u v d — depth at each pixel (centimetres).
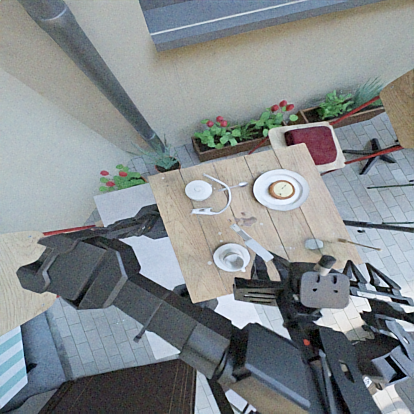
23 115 55.3
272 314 112.4
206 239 47.1
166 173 49.2
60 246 16.8
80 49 39.7
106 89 52.6
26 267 16.9
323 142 73.3
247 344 11.2
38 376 107.5
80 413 85.9
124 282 16.0
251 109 101.3
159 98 72.1
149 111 78.8
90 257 17.2
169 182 48.9
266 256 27.5
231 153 120.1
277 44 60.6
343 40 66.7
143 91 66.0
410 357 26.2
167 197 48.4
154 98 71.3
